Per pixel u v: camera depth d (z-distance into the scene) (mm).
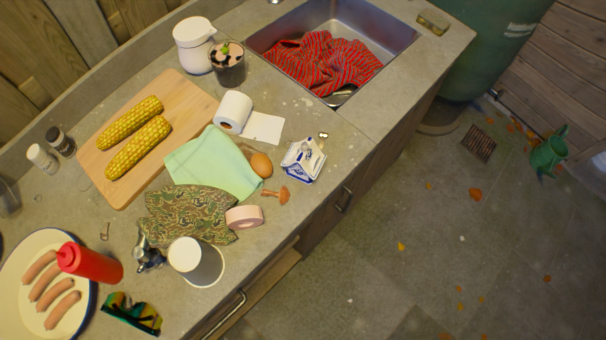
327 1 993
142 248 531
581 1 1134
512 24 950
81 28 611
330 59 933
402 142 1328
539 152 1606
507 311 1340
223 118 656
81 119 738
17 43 531
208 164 667
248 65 797
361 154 687
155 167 655
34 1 509
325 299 1411
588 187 1628
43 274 536
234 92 676
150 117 691
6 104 587
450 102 1507
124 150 625
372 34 1013
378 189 1641
